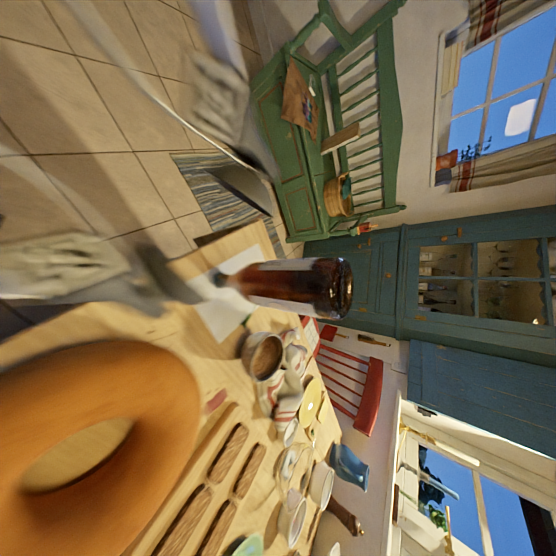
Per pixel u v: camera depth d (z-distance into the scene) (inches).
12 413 4.37
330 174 52.73
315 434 23.39
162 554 8.59
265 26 47.17
